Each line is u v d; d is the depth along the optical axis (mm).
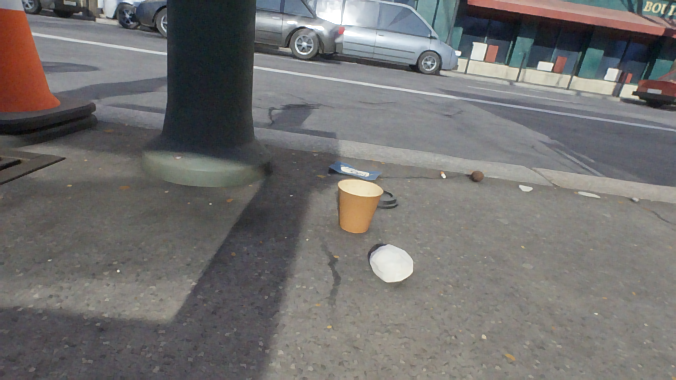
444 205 718
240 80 646
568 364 361
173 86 632
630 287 522
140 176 638
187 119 635
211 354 312
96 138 793
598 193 959
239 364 306
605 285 517
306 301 393
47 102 772
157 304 357
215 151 647
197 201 579
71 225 464
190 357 306
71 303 343
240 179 662
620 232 718
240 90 653
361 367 322
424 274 476
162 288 380
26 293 346
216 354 312
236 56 625
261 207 592
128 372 285
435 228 612
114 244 440
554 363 360
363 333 361
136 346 308
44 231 444
